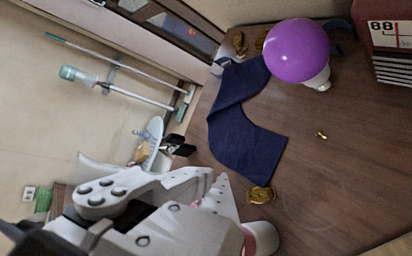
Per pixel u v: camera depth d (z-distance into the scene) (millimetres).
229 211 87
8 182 1269
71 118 1435
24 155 1296
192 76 1532
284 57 158
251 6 314
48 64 1248
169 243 57
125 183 83
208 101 384
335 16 247
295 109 249
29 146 1303
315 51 149
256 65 309
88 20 1029
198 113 397
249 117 301
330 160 202
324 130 215
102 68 1472
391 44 115
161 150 1896
